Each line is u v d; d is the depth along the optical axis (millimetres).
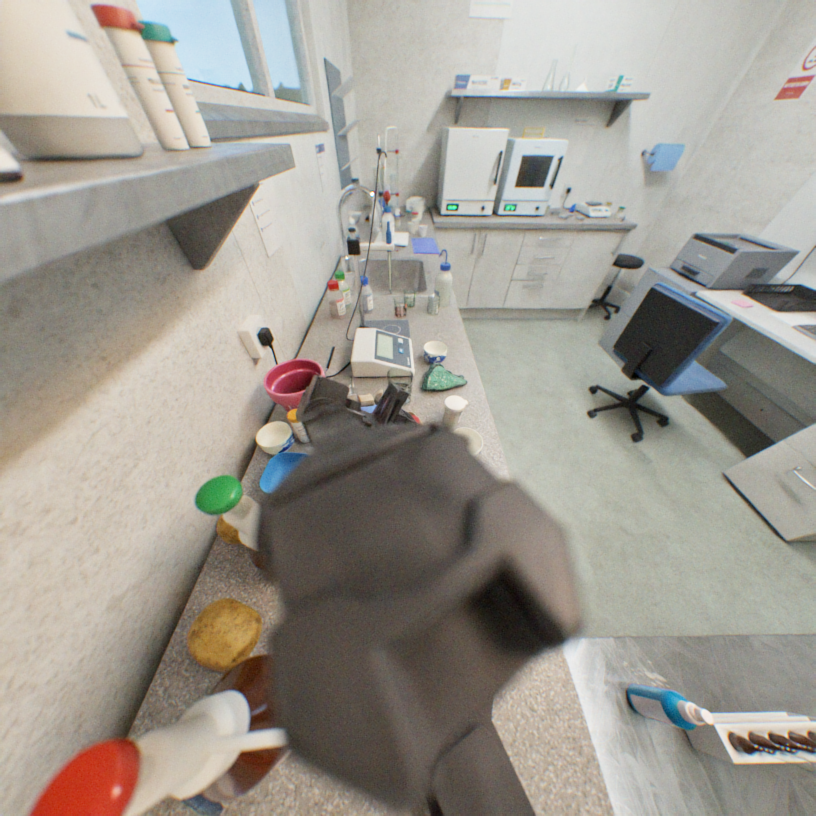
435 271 1418
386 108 2112
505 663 76
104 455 354
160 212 204
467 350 923
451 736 67
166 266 447
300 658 65
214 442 561
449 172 2045
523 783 316
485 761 294
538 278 2535
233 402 625
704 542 1361
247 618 383
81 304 328
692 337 1260
